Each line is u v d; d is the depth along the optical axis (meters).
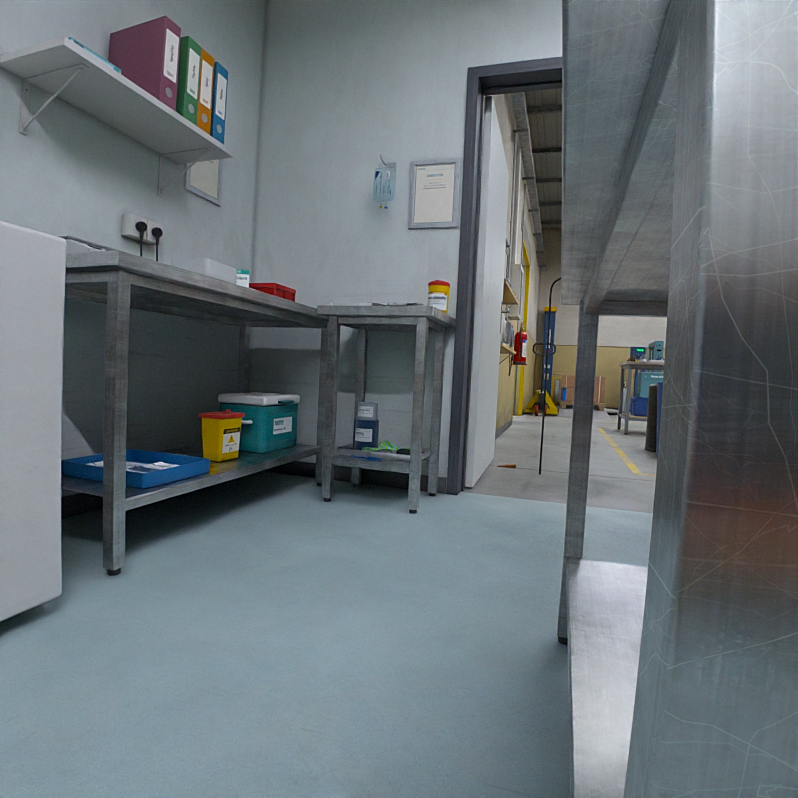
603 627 0.760
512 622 1.179
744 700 0.123
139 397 2.066
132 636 1.023
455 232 2.417
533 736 0.791
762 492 0.121
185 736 0.749
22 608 1.000
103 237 1.846
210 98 1.932
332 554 1.570
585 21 0.232
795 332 0.118
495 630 1.138
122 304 1.283
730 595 0.124
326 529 1.816
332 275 2.621
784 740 0.121
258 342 2.768
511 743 0.774
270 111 2.710
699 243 0.126
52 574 1.064
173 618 1.110
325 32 2.599
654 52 0.251
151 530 1.691
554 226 10.859
